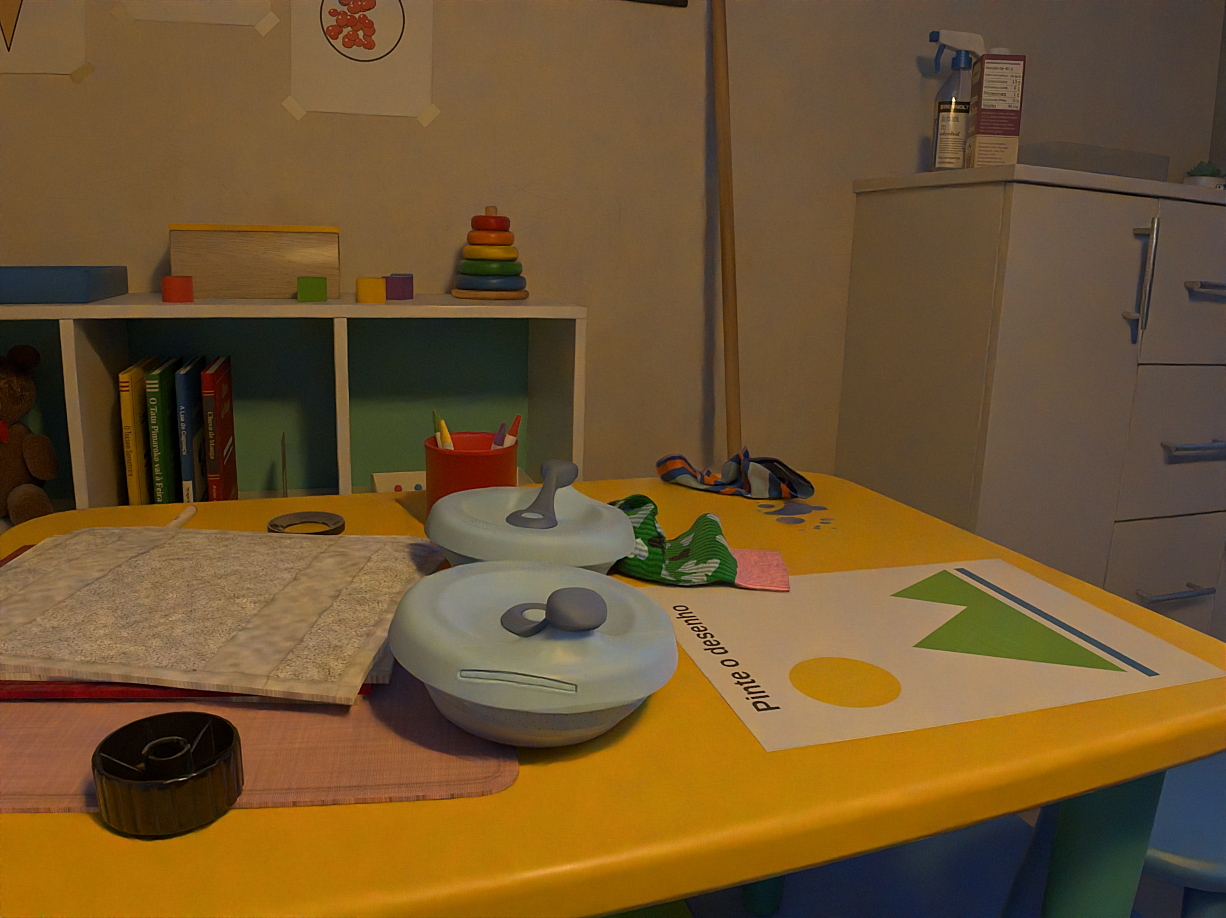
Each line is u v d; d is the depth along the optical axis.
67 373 1.008
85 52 1.189
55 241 1.230
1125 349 1.357
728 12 1.464
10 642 0.430
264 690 0.407
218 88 1.255
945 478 1.398
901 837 0.375
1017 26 1.639
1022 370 1.301
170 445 1.155
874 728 0.425
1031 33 1.652
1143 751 0.423
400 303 1.144
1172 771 0.780
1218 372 1.434
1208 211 1.355
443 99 1.357
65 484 1.293
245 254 1.160
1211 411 1.448
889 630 0.541
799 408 1.665
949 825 0.384
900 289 1.493
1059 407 1.338
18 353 1.145
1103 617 0.567
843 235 1.618
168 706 0.412
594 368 1.526
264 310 1.064
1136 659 0.504
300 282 1.112
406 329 1.405
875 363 1.571
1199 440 1.453
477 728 0.386
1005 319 1.272
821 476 0.929
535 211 1.438
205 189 1.279
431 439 0.719
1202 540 1.508
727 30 1.470
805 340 1.639
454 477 0.679
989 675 0.483
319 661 0.433
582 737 0.393
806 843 0.357
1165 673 0.486
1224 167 1.821
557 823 0.346
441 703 0.393
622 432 1.566
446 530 0.540
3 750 0.363
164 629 0.459
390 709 0.422
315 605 0.501
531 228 1.442
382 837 0.332
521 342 1.467
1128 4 1.708
